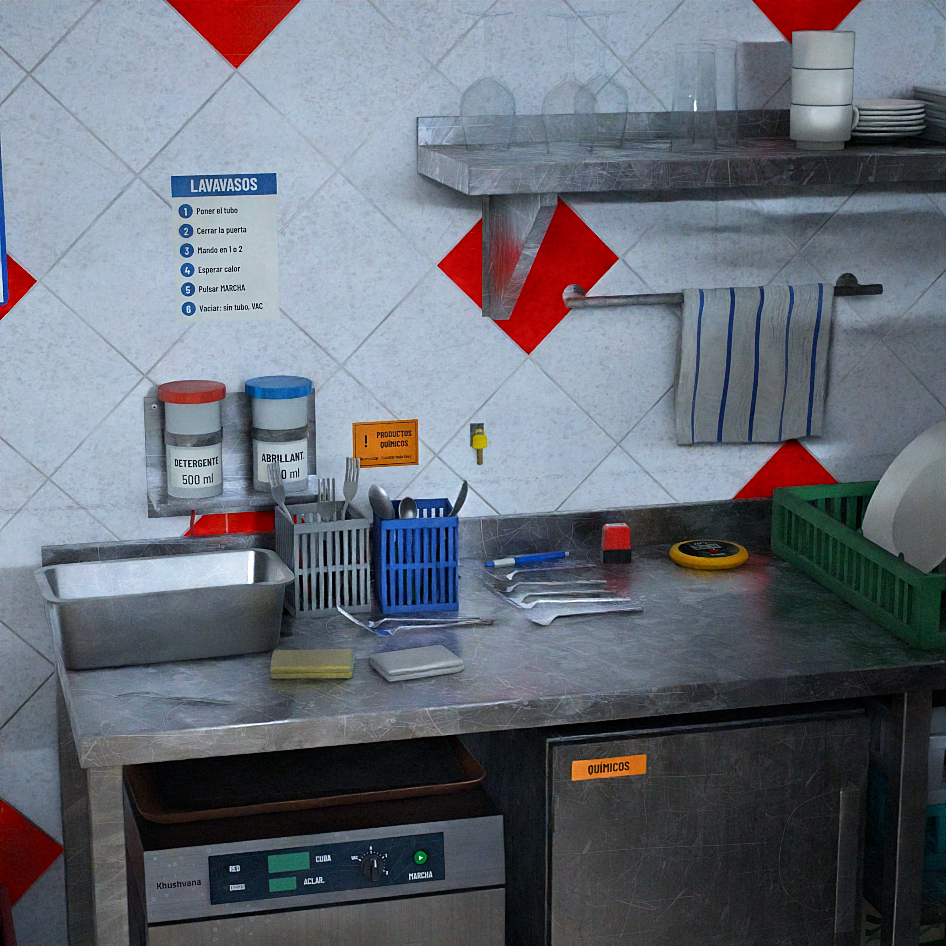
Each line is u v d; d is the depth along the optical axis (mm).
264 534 3211
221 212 3105
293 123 3104
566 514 3323
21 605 3168
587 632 2949
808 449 3426
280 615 2863
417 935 2793
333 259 3164
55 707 3216
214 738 2606
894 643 2903
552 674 2783
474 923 2809
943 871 3037
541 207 2944
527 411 3293
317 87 3101
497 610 3046
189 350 3143
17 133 3012
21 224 3042
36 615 3177
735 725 2839
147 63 3034
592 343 3294
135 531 3185
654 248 3284
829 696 2802
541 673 2786
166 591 2793
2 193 3014
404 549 3120
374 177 3151
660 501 3382
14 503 3130
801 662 2827
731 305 3252
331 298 3177
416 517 3099
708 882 2867
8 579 3154
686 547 3296
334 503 2977
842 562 3102
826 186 3330
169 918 2703
